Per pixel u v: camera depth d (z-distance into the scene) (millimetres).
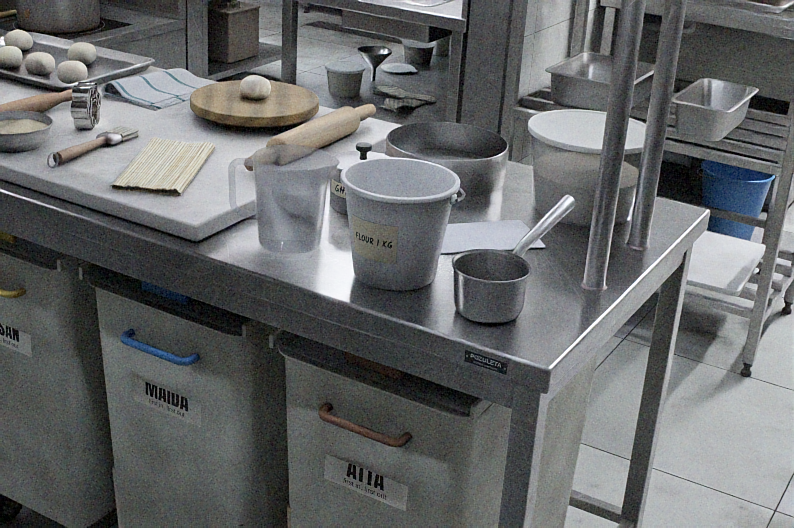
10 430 2232
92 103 2119
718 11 2922
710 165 4160
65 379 2089
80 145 1964
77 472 2187
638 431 2173
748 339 3174
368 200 1569
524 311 1598
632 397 3079
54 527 2433
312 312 1627
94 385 2148
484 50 3297
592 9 3780
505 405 1533
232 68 5252
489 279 1628
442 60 4331
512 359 1478
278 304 1658
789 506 2662
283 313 1684
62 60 2524
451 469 1677
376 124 2238
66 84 2287
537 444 1540
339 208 1888
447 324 1549
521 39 3238
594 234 1644
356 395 1719
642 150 1775
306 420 1793
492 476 1787
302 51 6250
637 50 1533
